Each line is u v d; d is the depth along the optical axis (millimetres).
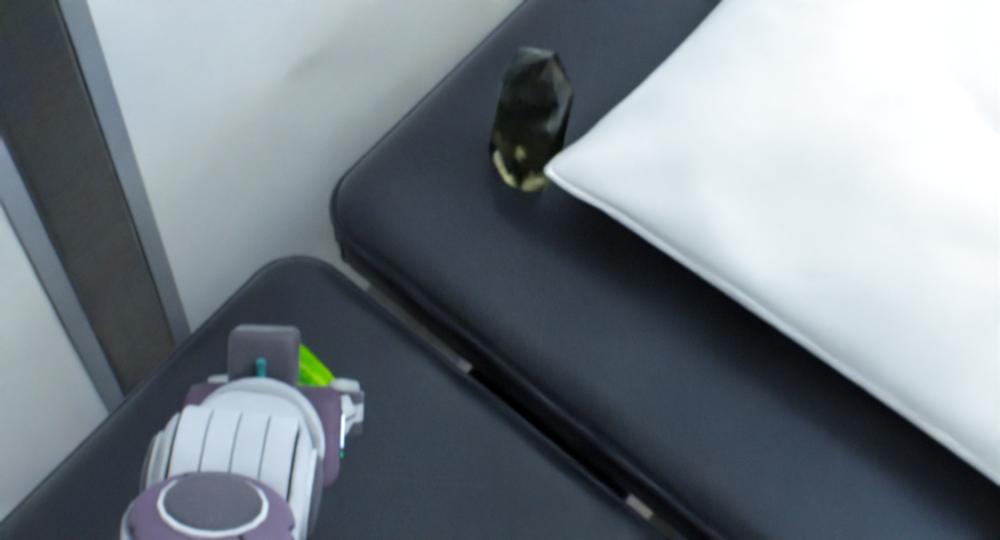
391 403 746
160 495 366
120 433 725
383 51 1011
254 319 758
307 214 1088
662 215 729
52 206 767
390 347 760
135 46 742
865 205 715
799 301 717
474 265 770
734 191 725
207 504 361
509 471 737
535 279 769
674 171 731
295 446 421
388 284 795
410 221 777
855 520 732
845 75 738
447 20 1073
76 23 682
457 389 754
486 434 745
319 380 715
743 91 741
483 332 761
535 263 773
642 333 762
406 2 990
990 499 744
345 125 1040
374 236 775
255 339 500
